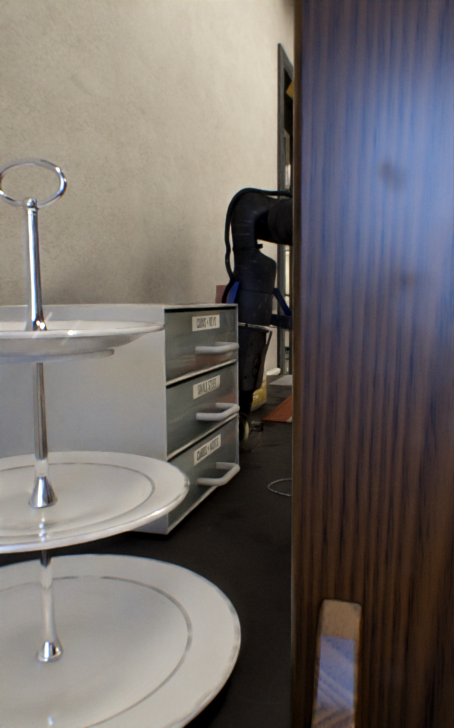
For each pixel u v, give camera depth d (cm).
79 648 42.9
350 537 30.3
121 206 106.6
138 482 43.5
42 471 40.3
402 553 29.7
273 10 209.7
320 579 31.0
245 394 102.5
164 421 63.2
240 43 173.1
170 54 125.5
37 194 83.2
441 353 28.2
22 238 80.3
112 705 35.5
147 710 34.6
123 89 106.2
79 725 33.8
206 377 89.8
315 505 30.6
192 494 76.7
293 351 30.4
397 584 29.9
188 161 136.8
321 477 30.4
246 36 178.7
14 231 78.6
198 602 46.8
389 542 29.8
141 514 35.6
